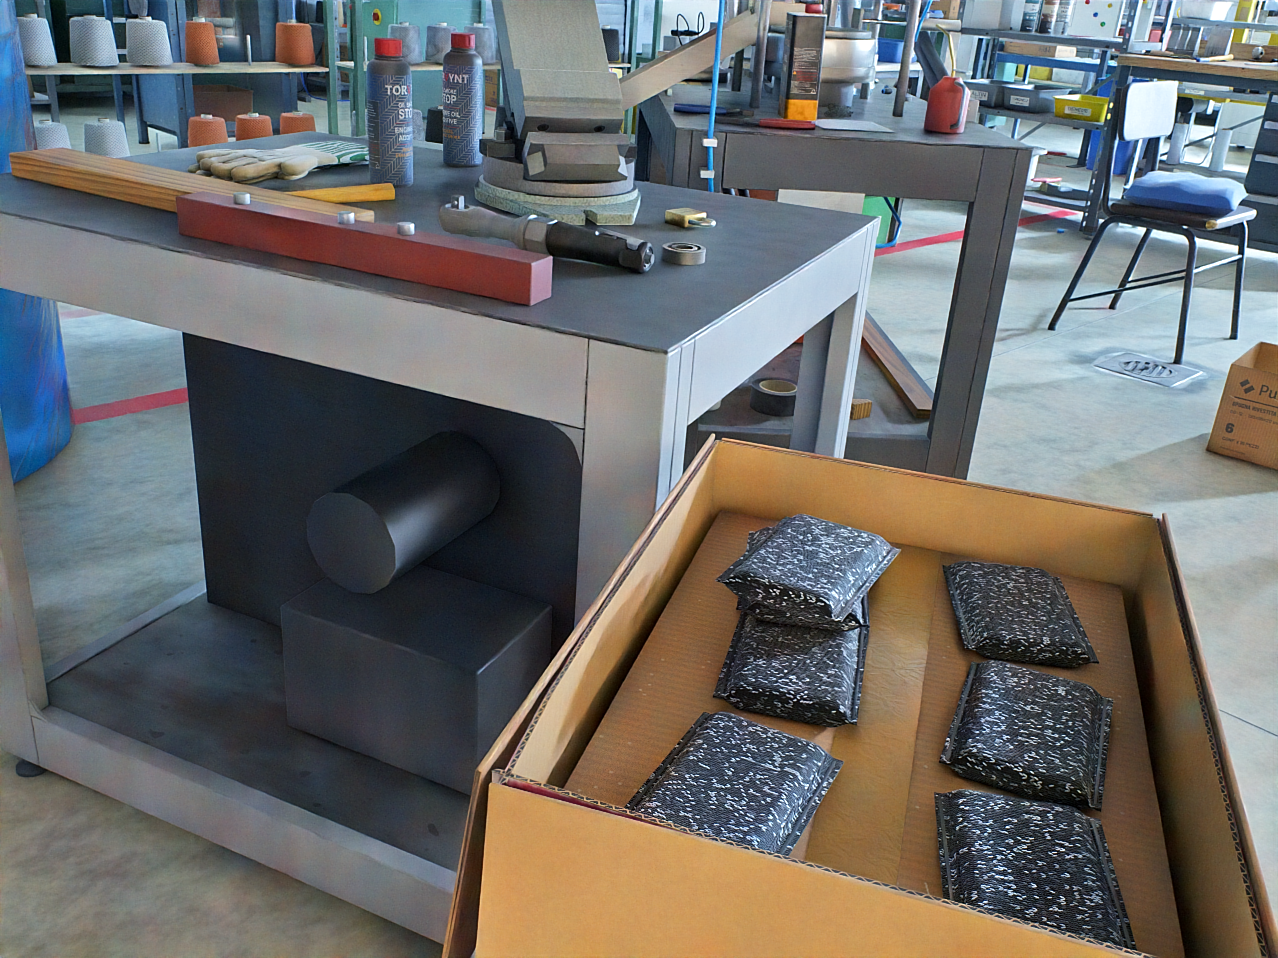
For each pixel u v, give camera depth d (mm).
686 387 1028
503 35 1475
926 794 678
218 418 1706
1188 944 620
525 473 1500
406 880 1349
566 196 1427
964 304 2259
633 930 567
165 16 5674
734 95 2649
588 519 1062
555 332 1010
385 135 1483
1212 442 3064
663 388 983
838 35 2468
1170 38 5411
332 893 1417
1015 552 960
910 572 926
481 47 5217
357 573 1370
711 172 2096
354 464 1622
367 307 1089
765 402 2466
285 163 1495
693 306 1095
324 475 1654
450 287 1089
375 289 1078
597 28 1497
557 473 1478
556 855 570
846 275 1460
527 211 1399
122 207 1310
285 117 4737
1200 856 627
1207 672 703
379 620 1490
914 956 527
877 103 2685
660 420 994
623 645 803
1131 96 3758
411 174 1525
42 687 1574
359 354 1112
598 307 1071
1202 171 7140
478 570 1591
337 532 1361
